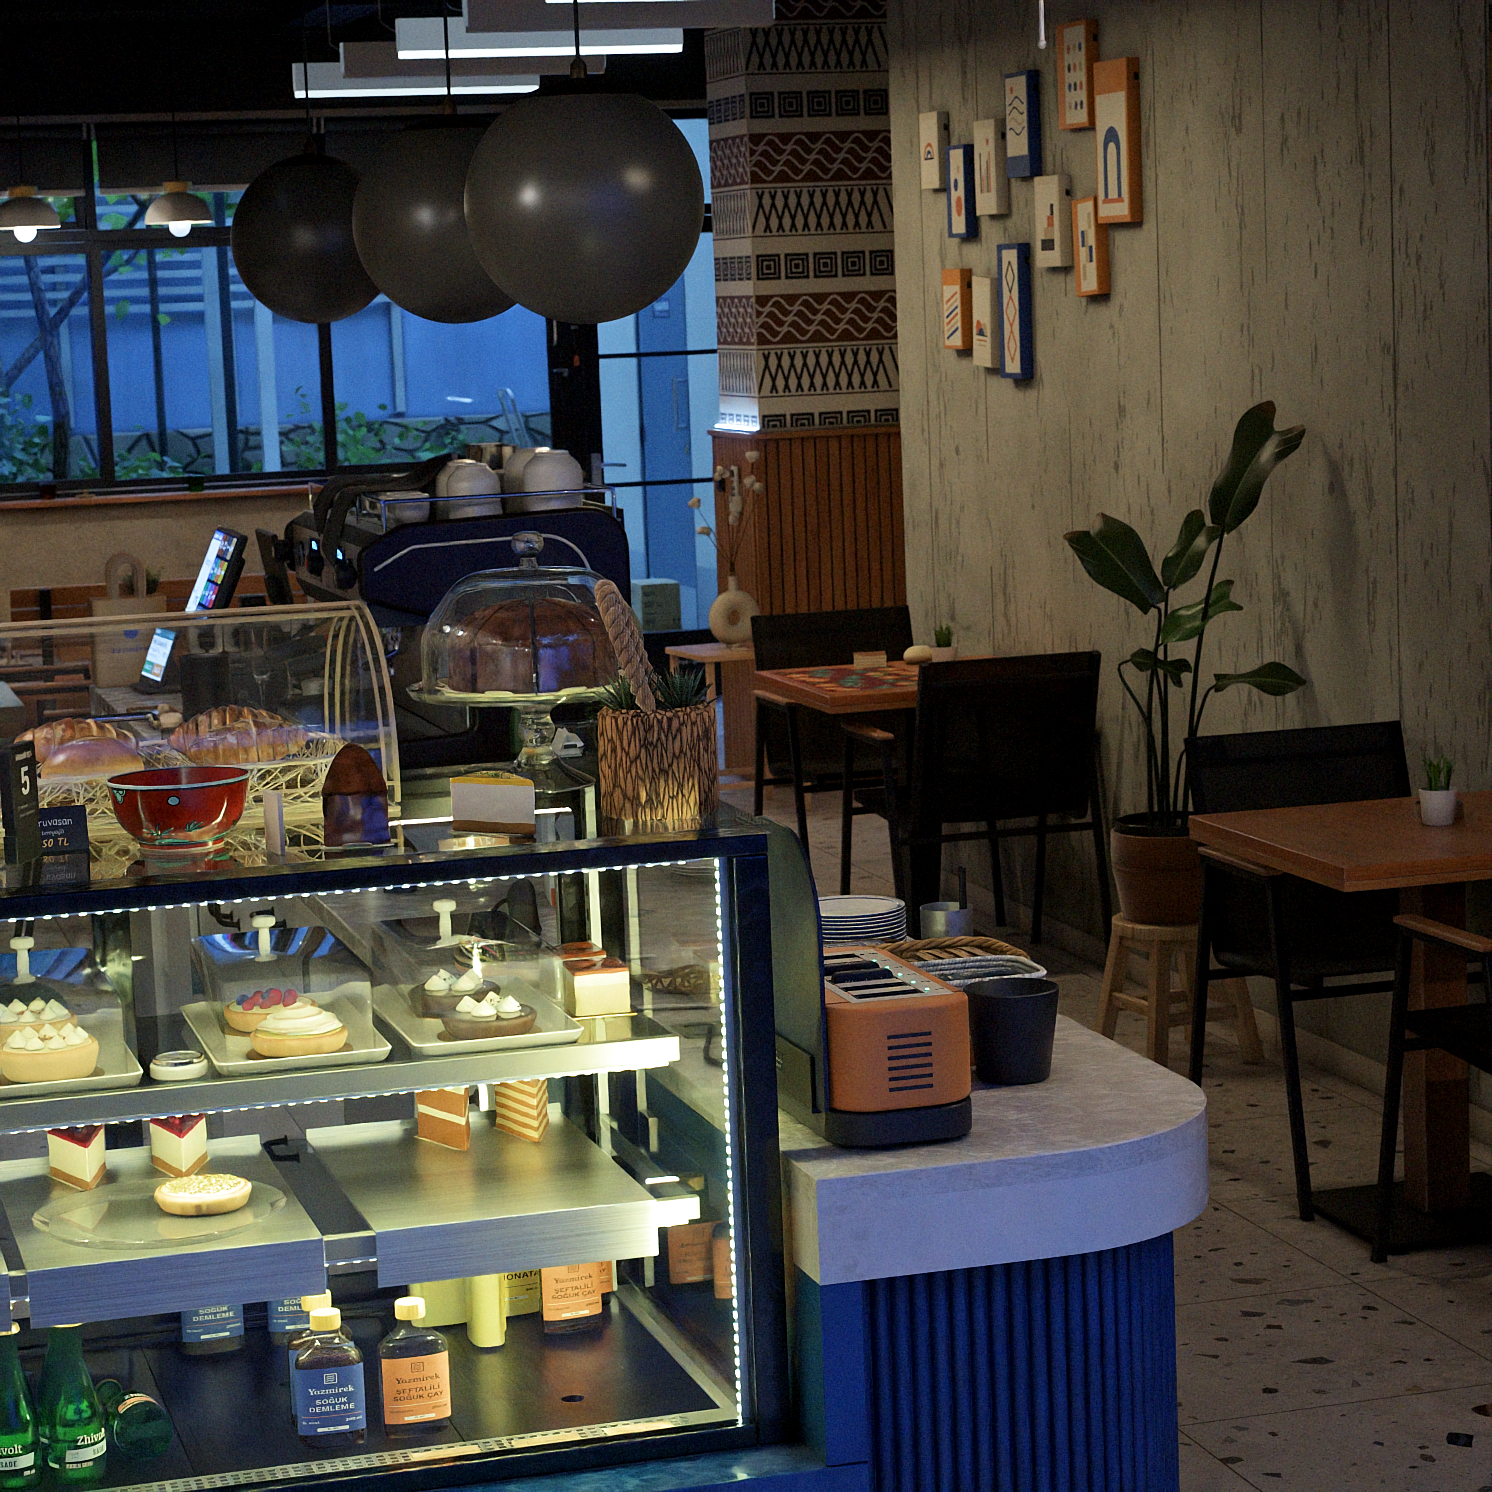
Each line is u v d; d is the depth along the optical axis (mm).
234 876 3474
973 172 9697
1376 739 7300
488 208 4788
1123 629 8918
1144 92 8540
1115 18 8679
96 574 14546
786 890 3755
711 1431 3670
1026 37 9262
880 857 11090
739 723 12979
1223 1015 8011
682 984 4530
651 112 4816
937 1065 3681
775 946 3811
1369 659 7595
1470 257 7031
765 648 10170
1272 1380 5762
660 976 4541
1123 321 8771
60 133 14308
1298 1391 5701
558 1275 4070
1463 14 6987
